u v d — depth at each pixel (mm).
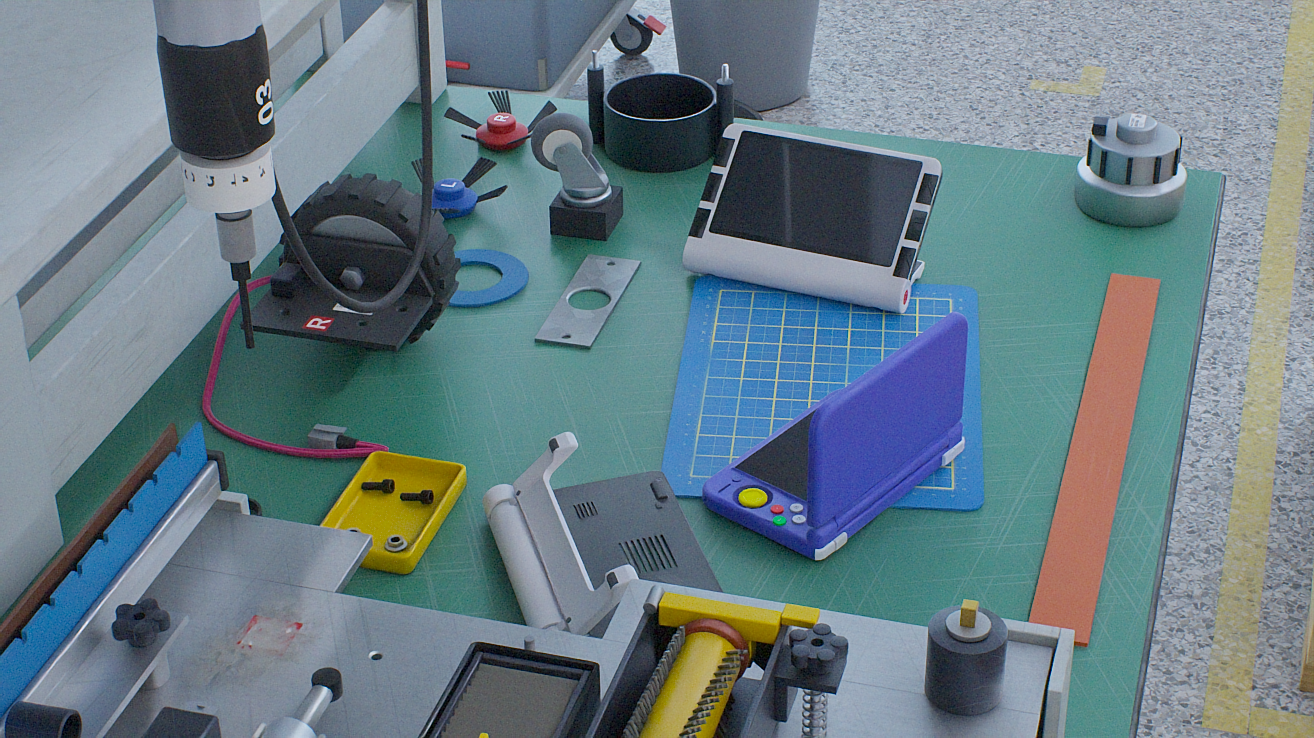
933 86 3899
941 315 1716
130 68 1067
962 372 1520
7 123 1018
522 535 1444
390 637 1248
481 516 1506
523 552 1429
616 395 1631
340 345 1696
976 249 1808
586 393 1634
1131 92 3868
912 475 1513
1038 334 1695
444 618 1262
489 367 1666
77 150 994
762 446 1541
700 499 1520
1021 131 3745
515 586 1414
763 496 1493
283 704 1201
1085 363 1659
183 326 1647
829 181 1754
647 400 1625
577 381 1648
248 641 1245
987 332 1699
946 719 1184
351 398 1633
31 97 1041
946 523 1492
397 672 1222
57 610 1172
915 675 1214
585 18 3707
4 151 994
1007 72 3944
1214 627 2629
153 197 1772
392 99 1982
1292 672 2559
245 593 1284
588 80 1949
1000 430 1586
